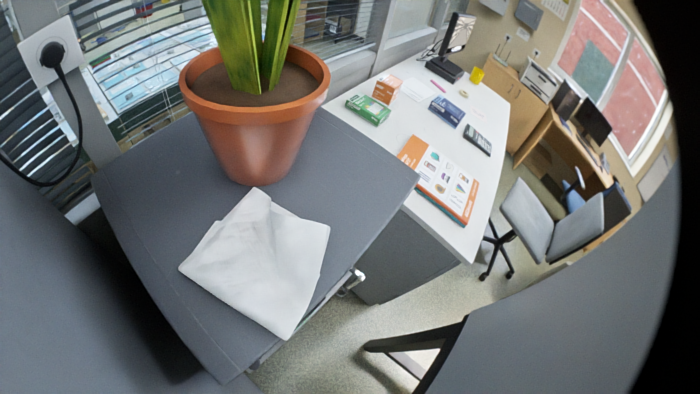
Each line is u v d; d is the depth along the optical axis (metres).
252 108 0.229
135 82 1.512
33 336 0.129
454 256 0.580
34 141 0.308
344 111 0.861
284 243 0.283
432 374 0.398
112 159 0.439
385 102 0.868
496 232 1.264
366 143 0.431
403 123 0.843
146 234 0.325
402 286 0.855
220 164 0.353
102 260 0.473
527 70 1.275
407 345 0.676
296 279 0.278
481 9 1.514
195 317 0.268
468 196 0.634
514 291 1.120
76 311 0.234
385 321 1.118
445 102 0.872
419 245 0.676
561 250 0.659
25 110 0.265
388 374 0.957
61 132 0.343
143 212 0.345
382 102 0.878
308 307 0.278
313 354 1.040
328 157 0.409
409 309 1.144
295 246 0.281
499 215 1.468
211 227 0.332
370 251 0.900
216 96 0.278
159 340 0.444
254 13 0.247
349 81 0.958
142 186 0.371
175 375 0.362
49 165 0.356
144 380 0.256
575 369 0.074
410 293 1.194
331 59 0.767
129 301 0.459
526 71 1.290
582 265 0.162
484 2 1.370
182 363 0.449
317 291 0.289
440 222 0.611
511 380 0.178
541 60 1.267
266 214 0.337
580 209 0.661
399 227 0.708
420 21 2.119
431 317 1.107
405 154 0.719
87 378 0.158
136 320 0.415
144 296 0.599
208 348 0.248
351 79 0.959
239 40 0.210
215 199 0.360
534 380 0.134
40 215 0.289
